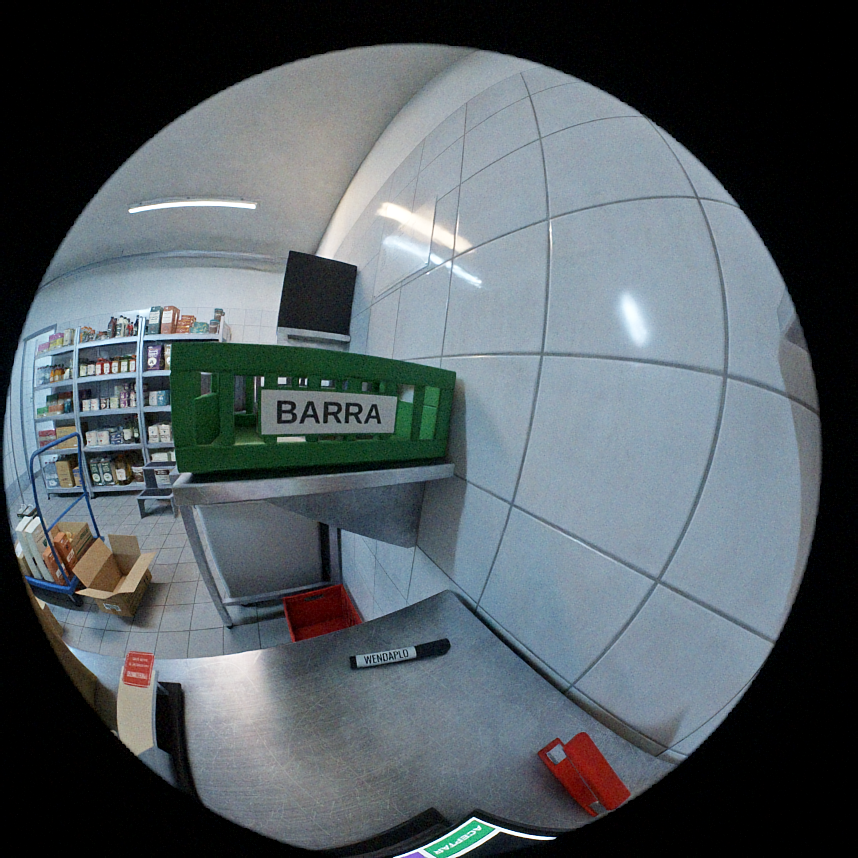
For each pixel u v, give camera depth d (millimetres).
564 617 227
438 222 381
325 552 1374
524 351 273
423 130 365
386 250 579
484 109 187
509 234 256
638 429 170
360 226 799
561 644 224
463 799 79
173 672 135
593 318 193
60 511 795
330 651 246
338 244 1129
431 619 322
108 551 720
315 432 270
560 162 151
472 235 314
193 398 188
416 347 479
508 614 302
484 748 136
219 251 1542
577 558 223
